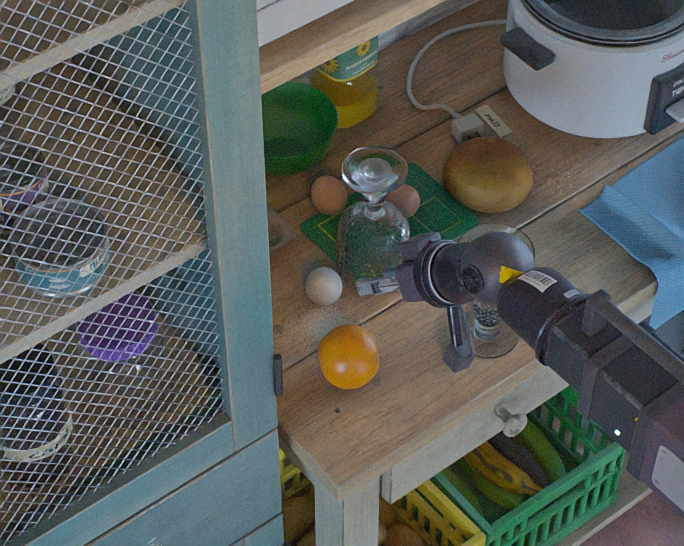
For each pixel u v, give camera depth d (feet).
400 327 6.056
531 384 6.205
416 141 6.721
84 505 5.108
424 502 7.996
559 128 6.618
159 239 4.806
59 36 3.981
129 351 5.253
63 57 3.997
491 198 6.371
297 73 4.876
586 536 8.291
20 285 4.688
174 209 4.888
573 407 8.613
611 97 6.418
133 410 5.557
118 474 5.187
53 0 4.076
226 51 4.204
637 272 6.233
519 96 6.687
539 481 8.265
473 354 5.523
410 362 5.945
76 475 5.021
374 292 5.656
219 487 5.534
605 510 8.371
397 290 6.175
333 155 6.669
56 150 5.063
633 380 4.793
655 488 4.821
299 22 4.841
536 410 8.619
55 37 3.854
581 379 4.971
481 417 6.103
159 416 5.540
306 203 6.486
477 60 7.063
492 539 7.691
